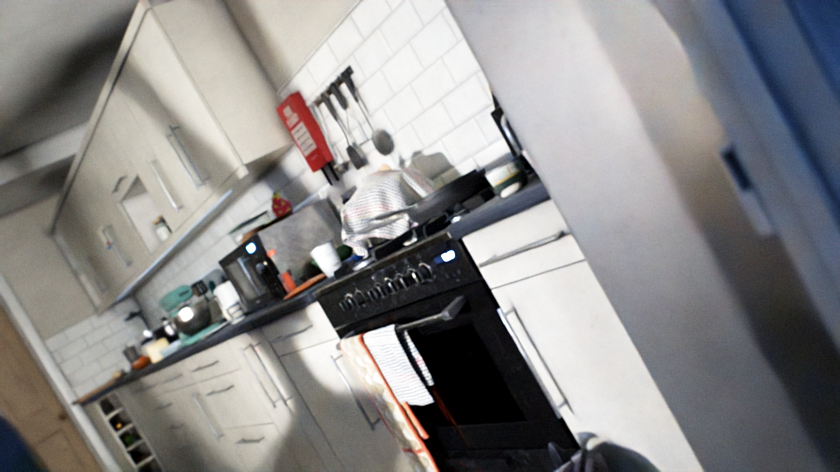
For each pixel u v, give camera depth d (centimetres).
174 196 402.7
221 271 495.8
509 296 190.2
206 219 449.4
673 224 132.5
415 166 297.1
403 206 256.6
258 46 339.9
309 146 336.0
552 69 135.9
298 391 323.9
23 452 75.1
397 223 259.7
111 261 548.7
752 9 74.3
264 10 323.5
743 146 81.7
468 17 144.6
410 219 244.7
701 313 137.1
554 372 191.3
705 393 145.2
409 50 268.4
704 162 122.7
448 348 262.0
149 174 414.1
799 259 83.0
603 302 167.4
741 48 75.6
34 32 359.1
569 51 131.6
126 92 384.4
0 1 314.8
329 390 298.7
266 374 341.4
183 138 360.2
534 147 147.6
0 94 404.1
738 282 128.5
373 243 267.8
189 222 404.5
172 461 570.7
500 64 144.2
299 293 299.2
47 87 431.3
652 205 133.9
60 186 649.9
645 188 133.3
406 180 262.7
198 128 343.5
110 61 446.6
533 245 168.3
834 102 72.7
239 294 369.4
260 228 342.7
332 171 336.7
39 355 629.9
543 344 189.3
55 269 649.1
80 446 649.0
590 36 127.2
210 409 432.3
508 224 178.1
